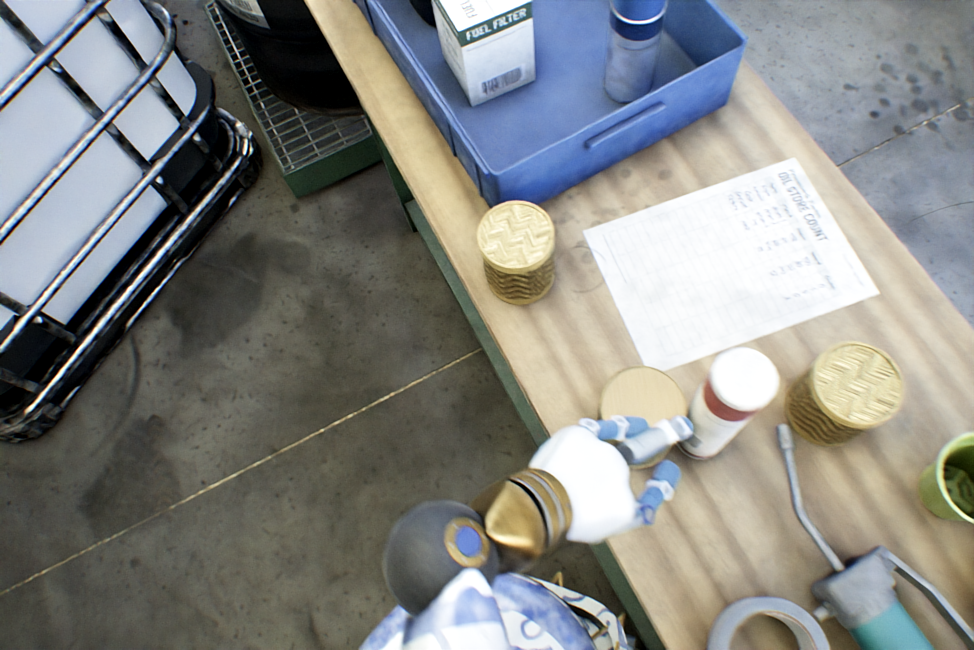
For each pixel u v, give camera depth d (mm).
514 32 950
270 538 1736
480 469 1761
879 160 2006
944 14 2184
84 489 1814
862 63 2134
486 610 442
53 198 1589
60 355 1823
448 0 925
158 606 1694
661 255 936
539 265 836
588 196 979
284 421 1844
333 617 1658
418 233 2025
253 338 1939
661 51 1056
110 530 1769
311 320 1947
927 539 784
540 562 1671
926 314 881
